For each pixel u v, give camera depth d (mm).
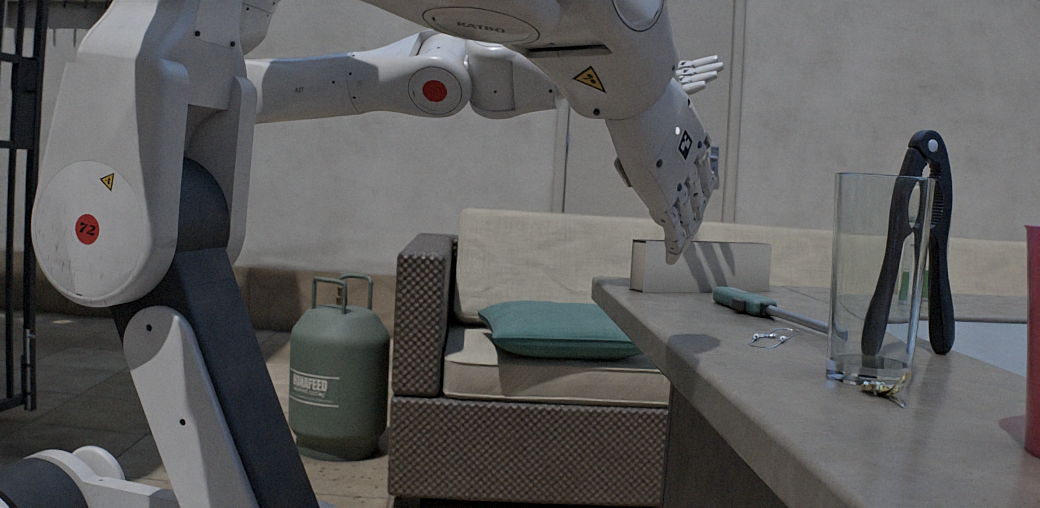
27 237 2703
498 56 1066
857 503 376
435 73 1077
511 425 2267
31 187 2692
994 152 4833
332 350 2598
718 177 4775
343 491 2394
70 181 863
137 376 895
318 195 4691
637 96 569
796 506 444
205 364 891
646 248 1106
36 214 874
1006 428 501
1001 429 499
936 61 4788
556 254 2745
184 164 964
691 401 679
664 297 1075
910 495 381
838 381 628
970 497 377
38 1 2662
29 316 2715
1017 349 845
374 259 4723
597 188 4752
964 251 2838
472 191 4724
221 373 898
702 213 710
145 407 895
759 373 646
